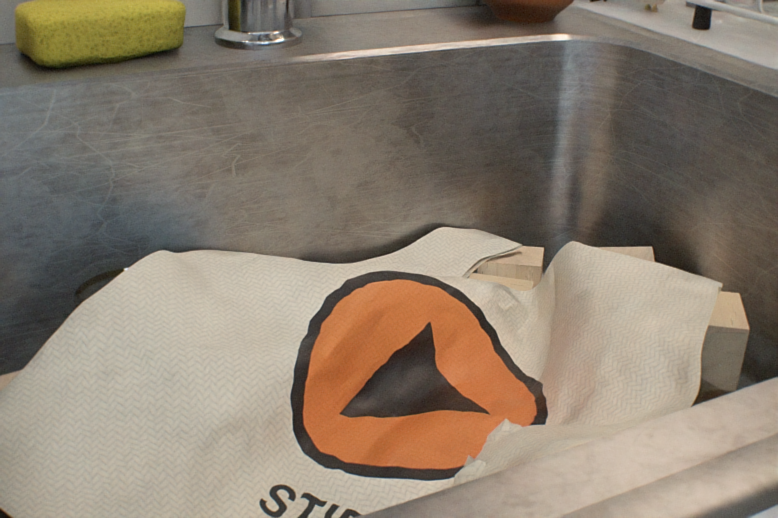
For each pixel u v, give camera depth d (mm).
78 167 519
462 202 648
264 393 429
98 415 413
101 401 416
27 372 426
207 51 566
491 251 616
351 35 615
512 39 626
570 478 215
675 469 219
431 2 714
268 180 575
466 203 650
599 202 673
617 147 654
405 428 445
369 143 600
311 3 670
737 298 500
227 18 577
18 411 412
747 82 552
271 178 576
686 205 606
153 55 555
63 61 519
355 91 583
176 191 550
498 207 663
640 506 204
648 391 414
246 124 557
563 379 464
